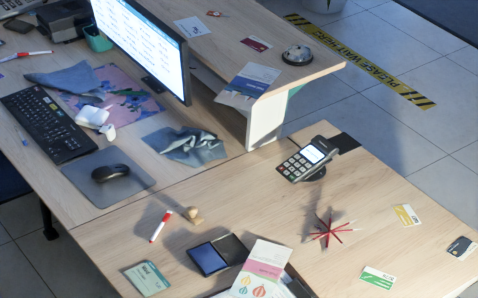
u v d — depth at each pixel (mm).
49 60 2190
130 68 2170
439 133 2925
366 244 1690
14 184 2129
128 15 1778
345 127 2938
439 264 1652
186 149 1902
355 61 3275
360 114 3001
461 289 1798
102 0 1879
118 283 1592
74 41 2265
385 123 2963
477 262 1659
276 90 1646
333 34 3431
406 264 1650
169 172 1850
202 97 2077
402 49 3354
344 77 3185
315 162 1765
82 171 1840
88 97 2058
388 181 1845
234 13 1870
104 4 1887
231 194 1798
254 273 1612
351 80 3170
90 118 1934
